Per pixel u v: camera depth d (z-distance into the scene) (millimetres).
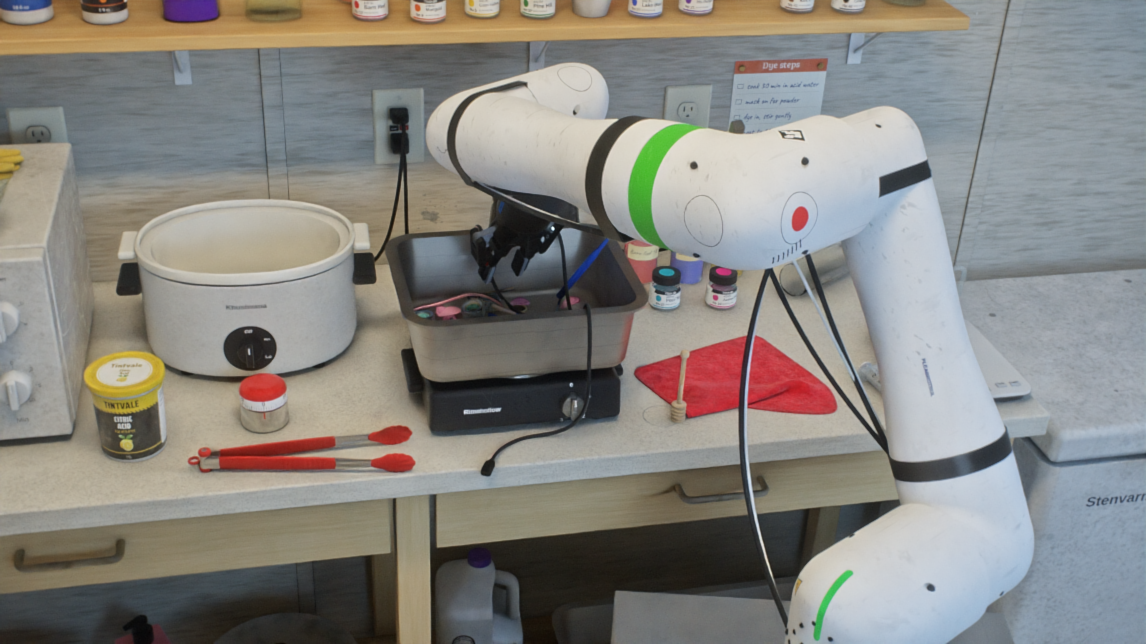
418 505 1791
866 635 1243
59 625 2446
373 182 2150
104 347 1943
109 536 1708
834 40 2205
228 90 2025
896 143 1320
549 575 2646
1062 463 2006
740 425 1414
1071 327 2233
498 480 1749
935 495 1362
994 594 1356
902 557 1286
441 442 1779
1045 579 2110
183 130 2040
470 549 2569
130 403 1661
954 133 2344
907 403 1365
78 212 1918
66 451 1722
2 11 1765
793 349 2030
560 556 2627
